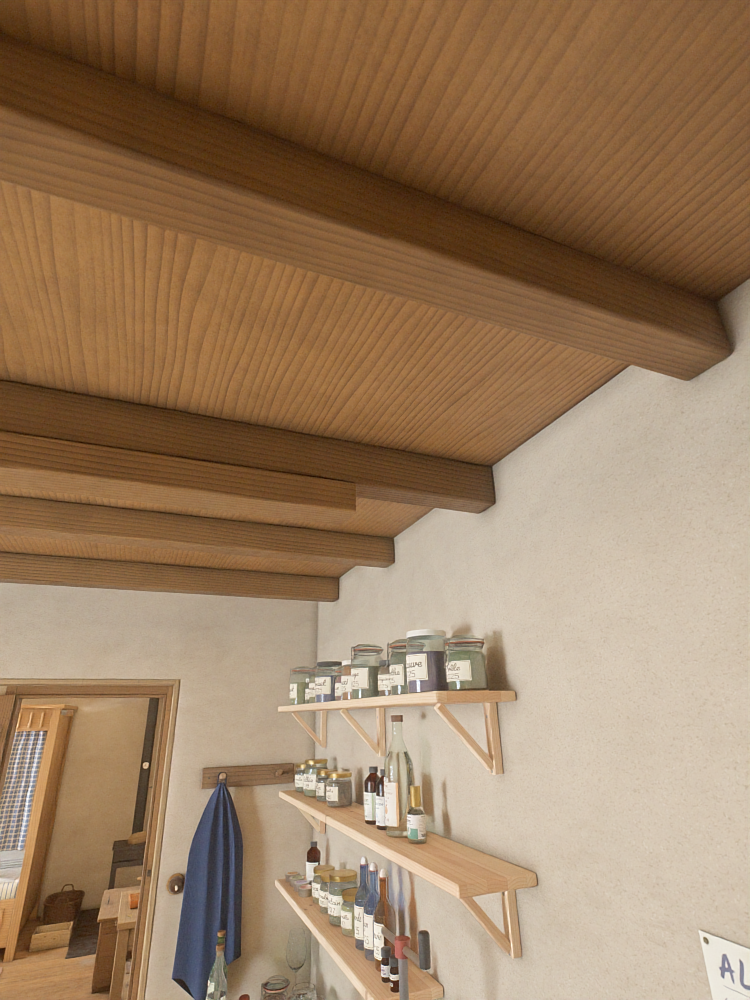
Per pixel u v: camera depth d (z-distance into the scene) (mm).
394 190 616
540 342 904
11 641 2148
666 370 818
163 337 873
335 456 1183
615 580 939
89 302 797
